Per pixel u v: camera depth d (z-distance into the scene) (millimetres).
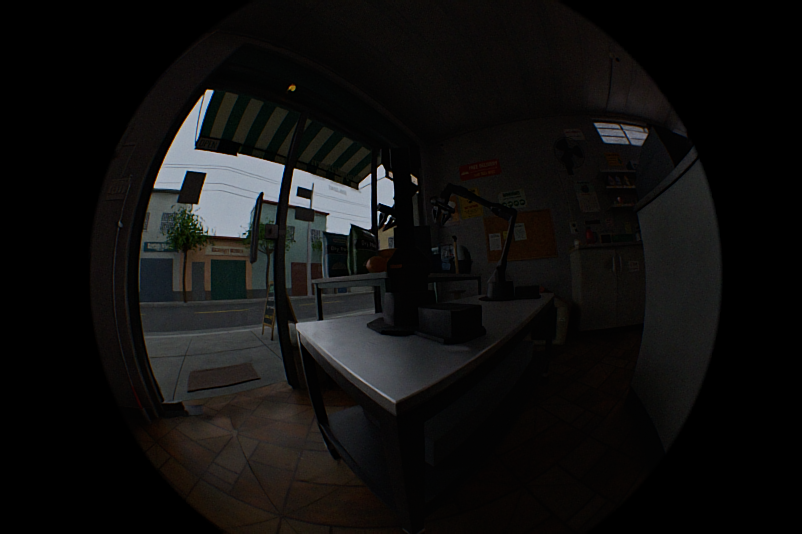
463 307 337
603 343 1009
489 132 2173
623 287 1013
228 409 557
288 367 976
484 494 269
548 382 827
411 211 435
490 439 353
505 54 853
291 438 527
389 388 171
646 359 274
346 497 285
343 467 426
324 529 131
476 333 315
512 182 2077
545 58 676
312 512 187
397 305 424
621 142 978
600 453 191
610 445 188
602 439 245
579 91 896
